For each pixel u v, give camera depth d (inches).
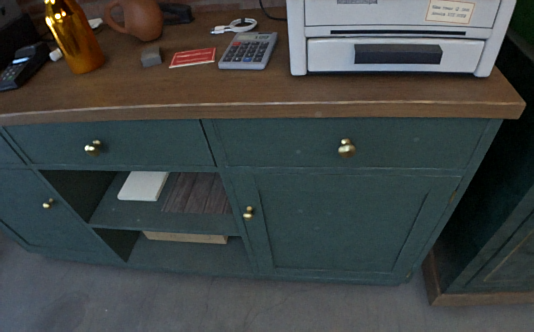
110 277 49.53
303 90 20.47
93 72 26.00
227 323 43.11
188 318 43.98
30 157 28.39
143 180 41.42
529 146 22.49
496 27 16.87
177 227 36.17
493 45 17.72
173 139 24.54
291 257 38.82
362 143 22.88
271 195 29.40
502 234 27.46
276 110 20.18
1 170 30.85
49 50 29.82
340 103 19.29
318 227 32.85
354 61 18.84
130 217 37.82
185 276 48.86
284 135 23.05
